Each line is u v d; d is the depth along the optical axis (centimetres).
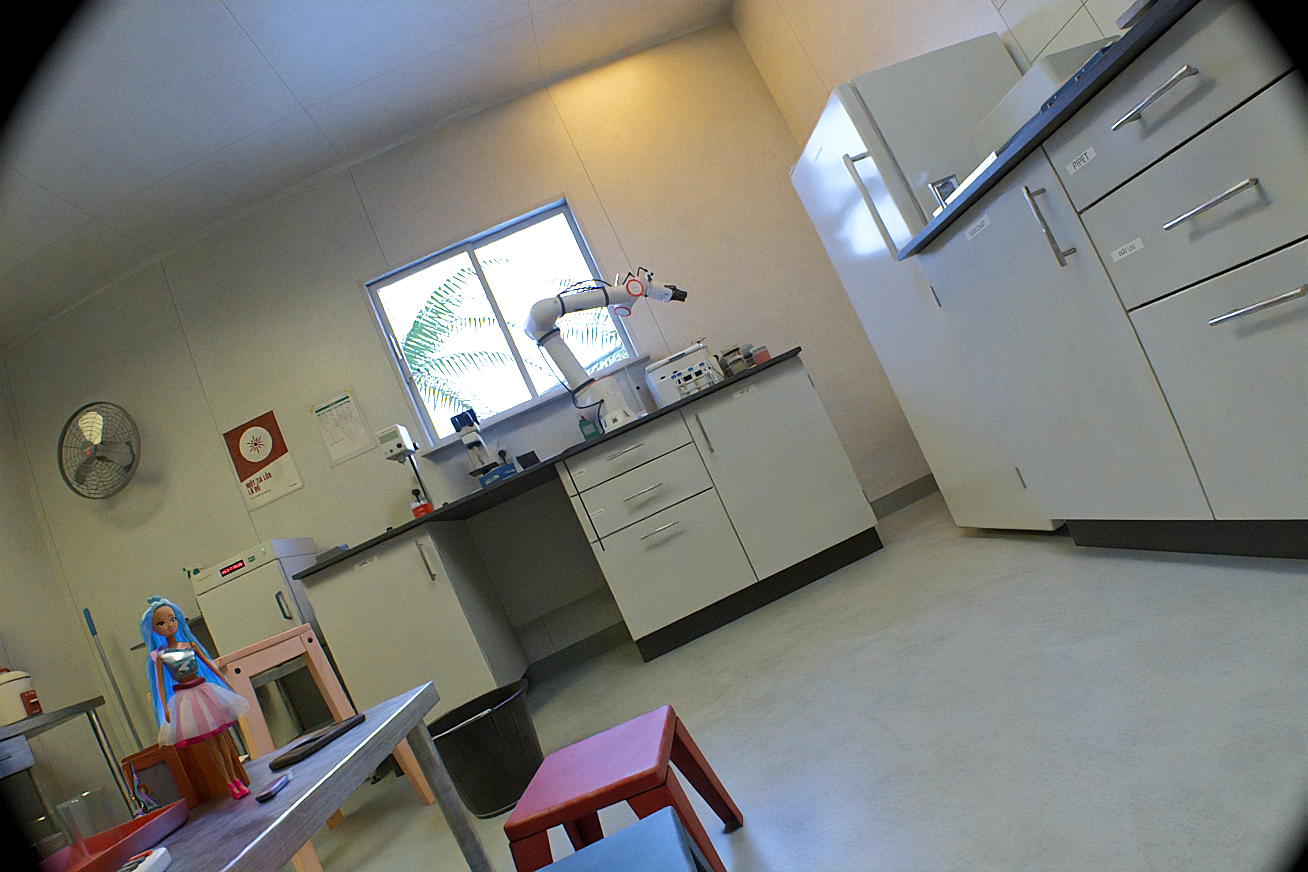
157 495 310.7
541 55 318.2
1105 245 108.1
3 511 282.3
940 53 181.0
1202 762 70.5
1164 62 81.2
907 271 186.8
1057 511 155.1
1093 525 154.1
